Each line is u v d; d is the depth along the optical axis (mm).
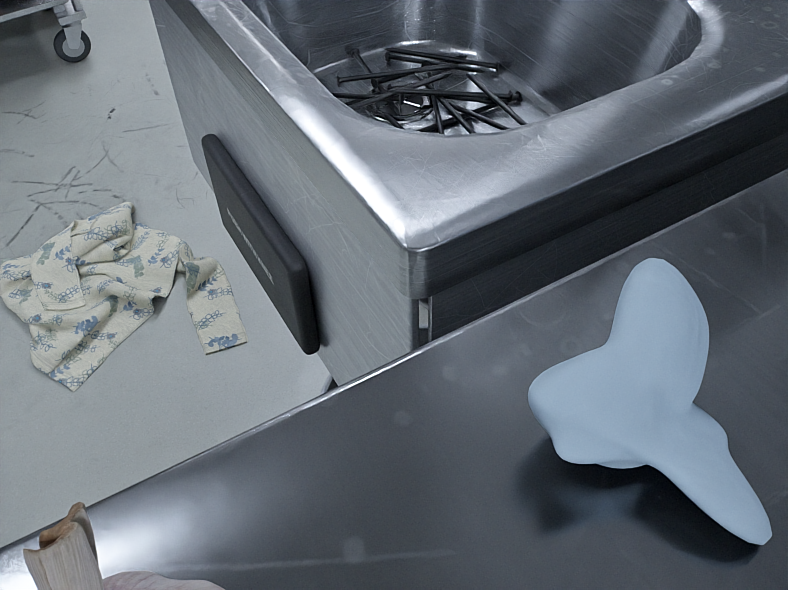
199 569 185
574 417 178
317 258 448
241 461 206
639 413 185
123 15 2261
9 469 1204
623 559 183
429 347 231
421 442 208
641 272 203
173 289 1466
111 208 1572
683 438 189
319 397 220
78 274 1469
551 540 187
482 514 193
